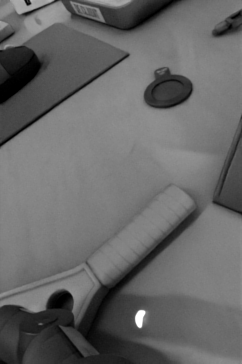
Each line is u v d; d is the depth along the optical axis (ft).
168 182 0.485
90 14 1.005
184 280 0.378
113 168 0.548
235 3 0.787
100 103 0.699
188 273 0.382
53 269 0.455
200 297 0.359
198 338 0.332
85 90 0.761
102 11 0.908
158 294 0.378
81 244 0.467
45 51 1.001
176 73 0.671
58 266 0.456
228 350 0.315
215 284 0.362
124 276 0.395
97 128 0.641
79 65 0.843
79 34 0.993
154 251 0.418
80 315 0.354
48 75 0.872
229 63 0.629
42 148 0.665
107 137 0.610
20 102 0.824
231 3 0.794
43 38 1.090
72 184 0.559
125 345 0.353
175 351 0.332
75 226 0.494
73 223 0.499
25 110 0.785
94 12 0.963
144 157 0.539
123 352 0.349
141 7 0.852
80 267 0.395
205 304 0.352
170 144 0.537
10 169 0.657
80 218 0.501
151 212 0.406
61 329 0.215
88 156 0.593
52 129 0.699
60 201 0.542
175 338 0.340
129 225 0.407
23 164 0.652
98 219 0.487
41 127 0.721
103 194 0.517
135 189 0.500
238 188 0.398
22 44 1.130
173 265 0.396
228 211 0.417
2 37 1.262
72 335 0.208
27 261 0.482
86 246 0.462
